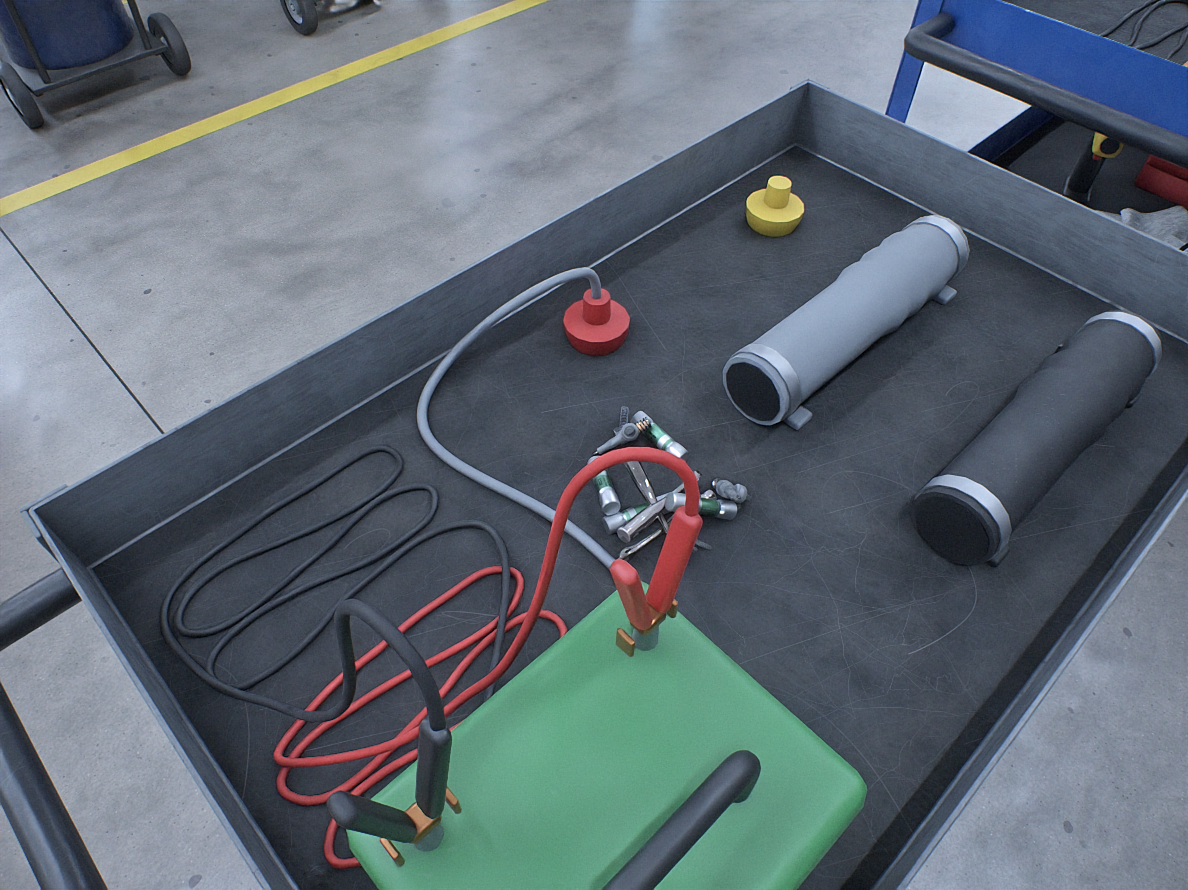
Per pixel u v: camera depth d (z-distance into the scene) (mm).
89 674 1338
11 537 1502
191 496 591
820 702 506
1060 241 748
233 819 413
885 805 468
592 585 556
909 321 725
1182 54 967
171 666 517
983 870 1164
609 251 779
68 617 1402
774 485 610
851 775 334
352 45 2726
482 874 308
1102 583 560
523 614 537
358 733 491
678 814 285
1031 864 1169
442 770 272
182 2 2930
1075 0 1058
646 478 583
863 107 822
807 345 617
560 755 337
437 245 2053
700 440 637
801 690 510
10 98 2393
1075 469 622
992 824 1203
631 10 2908
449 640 530
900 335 713
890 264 674
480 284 678
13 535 1505
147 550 570
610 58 2680
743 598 551
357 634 532
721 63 2665
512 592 552
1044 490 556
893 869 444
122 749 1262
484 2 2941
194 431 560
